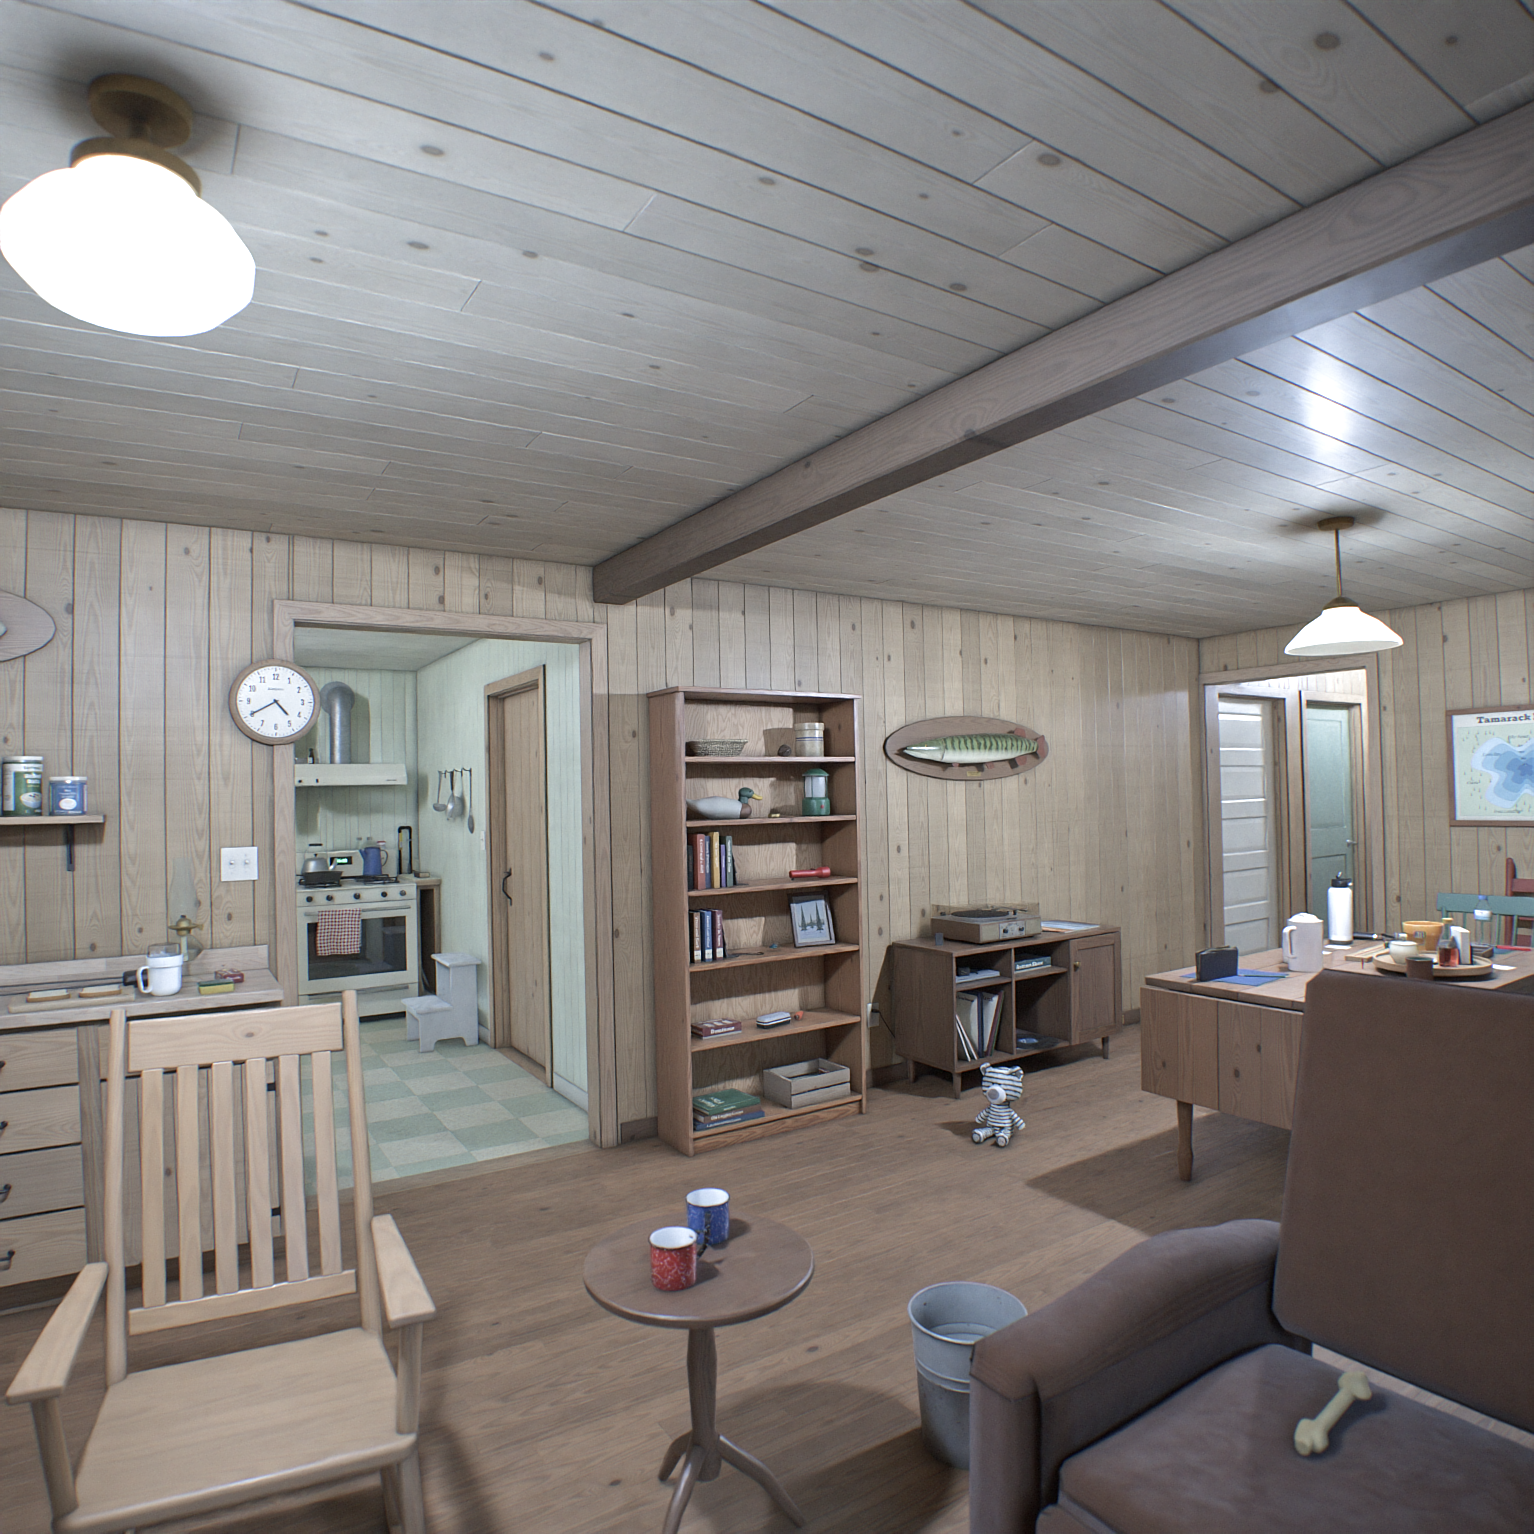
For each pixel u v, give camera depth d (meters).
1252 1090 3.122
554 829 4.779
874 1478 1.973
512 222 1.577
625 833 4.088
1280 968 3.567
